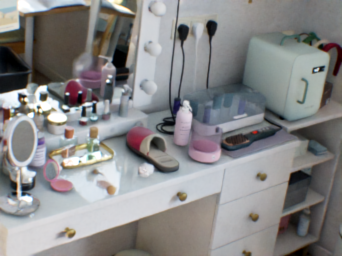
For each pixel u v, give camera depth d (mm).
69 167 2326
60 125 2408
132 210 2318
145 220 2960
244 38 3007
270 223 2860
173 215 2811
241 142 2592
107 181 2239
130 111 2655
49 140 2393
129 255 2786
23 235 2067
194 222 2721
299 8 3157
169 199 2412
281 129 2758
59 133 2419
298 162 3044
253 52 2894
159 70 2773
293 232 3342
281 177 2780
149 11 2547
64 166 2321
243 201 2684
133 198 2299
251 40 2896
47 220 2087
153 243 2948
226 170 2545
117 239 3002
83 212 2167
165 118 2749
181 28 2719
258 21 3020
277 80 2825
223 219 2649
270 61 2834
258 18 3013
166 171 2385
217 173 2519
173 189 2405
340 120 3093
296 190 3097
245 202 2695
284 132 2768
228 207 2639
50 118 2414
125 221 2318
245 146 2596
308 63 2752
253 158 2597
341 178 3214
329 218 3310
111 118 2584
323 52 2815
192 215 2722
